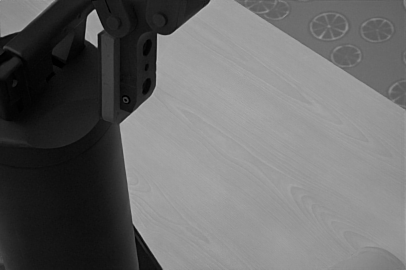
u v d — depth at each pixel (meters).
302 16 1.047
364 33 1.021
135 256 0.493
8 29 1.093
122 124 0.994
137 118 0.995
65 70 0.409
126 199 0.455
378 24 1.026
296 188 0.921
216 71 1.016
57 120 0.396
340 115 0.962
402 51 1.001
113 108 0.389
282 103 0.980
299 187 0.921
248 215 0.912
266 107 0.980
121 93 0.390
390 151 0.930
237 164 0.946
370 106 0.963
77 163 0.403
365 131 0.947
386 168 0.920
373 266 0.784
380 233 0.881
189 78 1.016
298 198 0.914
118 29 0.369
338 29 1.029
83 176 0.410
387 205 0.897
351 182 0.916
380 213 0.893
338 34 1.026
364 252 0.806
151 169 0.957
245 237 0.899
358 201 0.904
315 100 0.977
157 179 0.949
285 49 1.020
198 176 0.944
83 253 0.446
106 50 0.378
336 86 0.983
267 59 1.016
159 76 1.023
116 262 0.468
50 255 0.442
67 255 0.444
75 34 0.408
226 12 1.061
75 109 0.398
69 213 0.422
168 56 1.037
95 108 0.399
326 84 0.986
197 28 1.054
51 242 0.435
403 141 0.934
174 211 0.925
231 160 0.950
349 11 1.042
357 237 0.882
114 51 0.377
